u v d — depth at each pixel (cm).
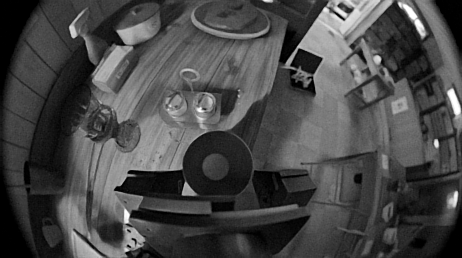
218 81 36.1
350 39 227.2
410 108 121.3
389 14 95.6
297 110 147.4
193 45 38.1
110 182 24.3
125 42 32.7
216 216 6.6
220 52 39.0
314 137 143.0
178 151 29.8
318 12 81.8
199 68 36.2
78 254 12.5
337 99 168.7
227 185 21.1
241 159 20.5
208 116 28.1
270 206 10.8
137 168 26.9
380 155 65.3
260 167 123.8
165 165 28.5
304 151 136.2
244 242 5.4
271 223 5.8
